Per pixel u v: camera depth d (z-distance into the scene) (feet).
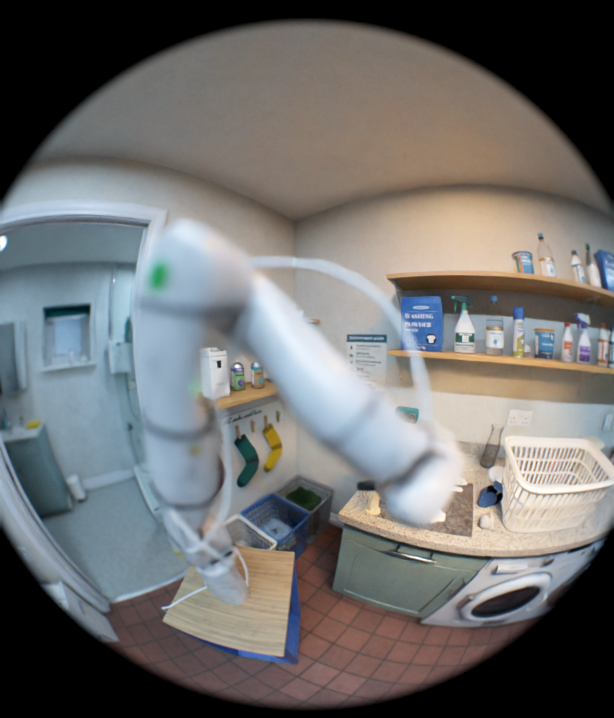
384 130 1.460
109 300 4.686
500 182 1.558
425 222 2.732
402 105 0.921
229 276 0.480
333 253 3.895
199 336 0.463
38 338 2.610
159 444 0.517
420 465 0.532
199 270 0.406
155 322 0.424
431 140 1.389
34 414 2.415
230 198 2.918
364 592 2.007
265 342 0.633
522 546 0.694
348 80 0.686
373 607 1.976
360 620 1.711
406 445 0.512
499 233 1.979
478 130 0.789
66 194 0.711
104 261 4.195
